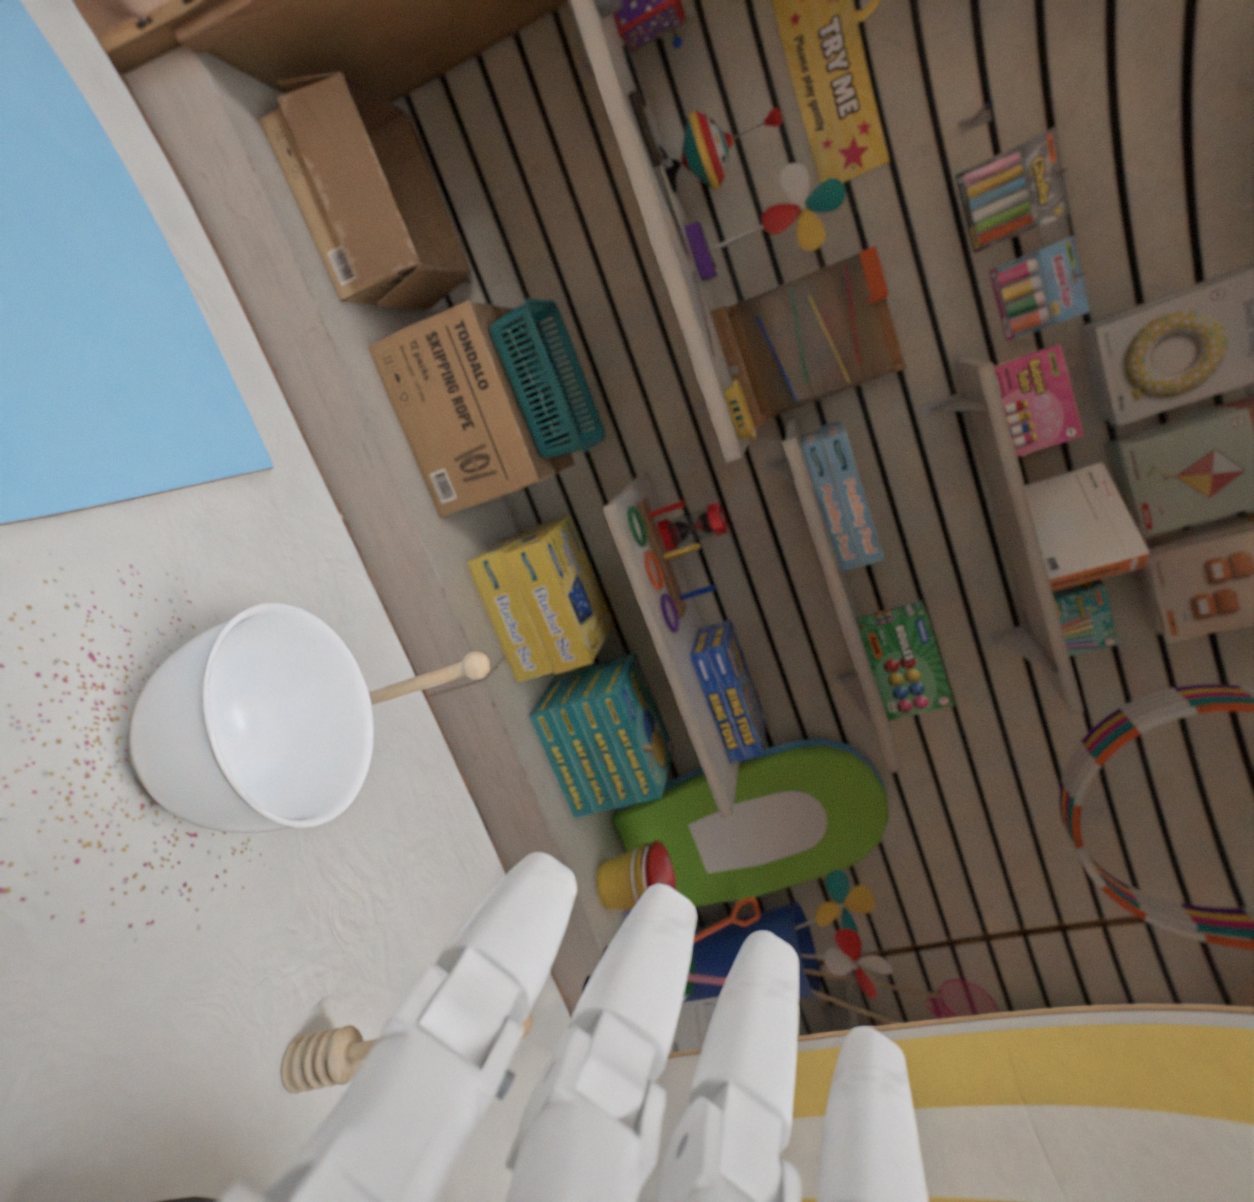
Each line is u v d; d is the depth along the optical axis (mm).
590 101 1885
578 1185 84
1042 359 1721
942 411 1936
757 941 139
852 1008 2170
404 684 370
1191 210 1748
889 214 1835
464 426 1773
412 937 432
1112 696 2066
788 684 2242
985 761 2185
